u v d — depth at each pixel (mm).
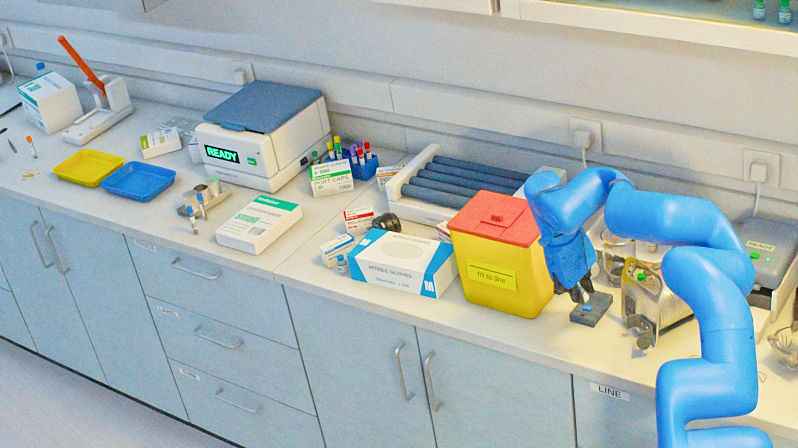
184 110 3483
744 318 1586
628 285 2190
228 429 3267
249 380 3025
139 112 3530
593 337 2237
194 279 2903
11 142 3509
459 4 2228
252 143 2866
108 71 3667
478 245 2271
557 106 2617
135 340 3310
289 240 2732
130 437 3549
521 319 2325
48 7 3686
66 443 3569
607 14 2033
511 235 2221
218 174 3031
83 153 3300
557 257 2078
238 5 3115
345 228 2738
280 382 2932
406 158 2987
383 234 2559
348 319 2587
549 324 2296
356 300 2493
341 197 2868
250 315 2835
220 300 2883
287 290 2671
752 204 2437
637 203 1771
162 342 3210
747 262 1693
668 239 1728
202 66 3282
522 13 2148
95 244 3128
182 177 3103
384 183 2840
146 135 3294
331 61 3018
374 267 2483
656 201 1738
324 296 2558
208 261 2812
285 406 2987
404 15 2771
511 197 2341
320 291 2557
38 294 3559
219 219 2873
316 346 2732
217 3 3163
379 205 2804
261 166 2896
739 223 2487
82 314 3436
